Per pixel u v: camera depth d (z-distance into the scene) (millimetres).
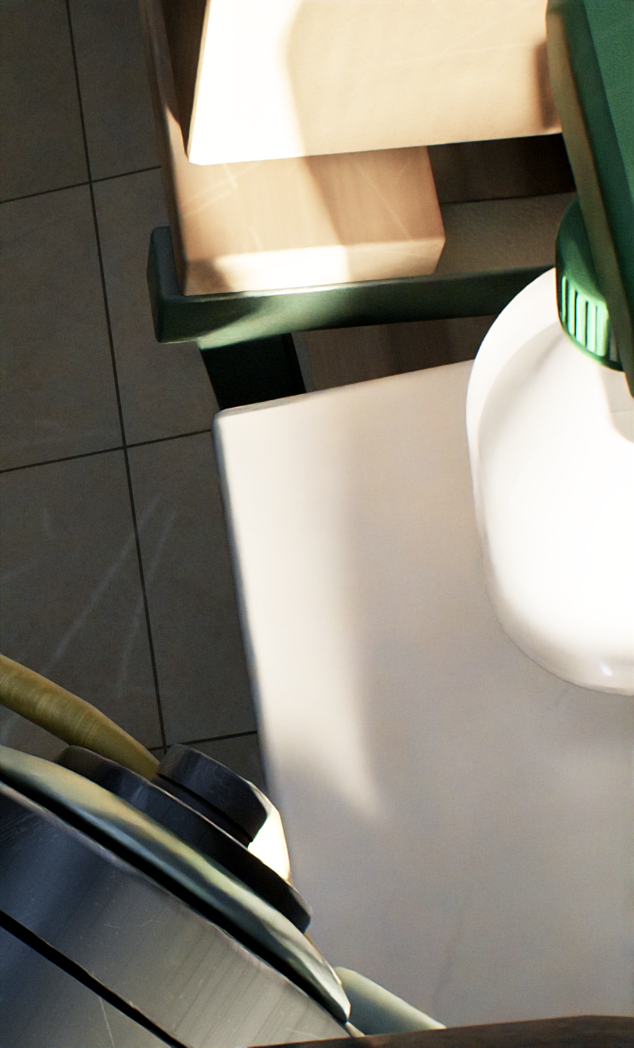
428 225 548
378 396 563
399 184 553
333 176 555
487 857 508
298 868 518
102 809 240
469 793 515
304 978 240
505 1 502
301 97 529
